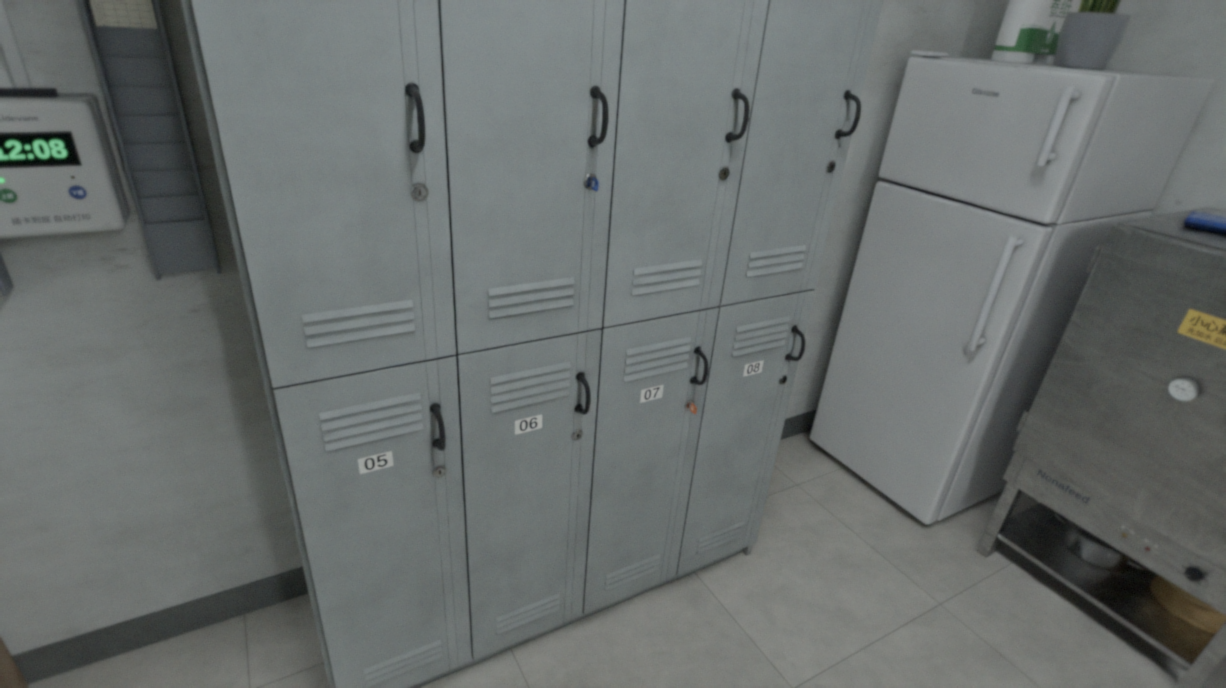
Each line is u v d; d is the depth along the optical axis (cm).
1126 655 178.1
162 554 153.1
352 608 129.8
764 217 138.6
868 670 168.5
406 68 91.2
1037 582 200.3
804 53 124.6
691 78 114.7
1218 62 178.1
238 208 88.5
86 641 152.8
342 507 118.1
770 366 162.5
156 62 111.3
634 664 165.5
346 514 119.2
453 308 111.5
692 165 123.2
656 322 136.5
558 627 173.3
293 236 93.6
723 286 141.9
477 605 147.7
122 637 156.8
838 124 137.4
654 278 130.7
